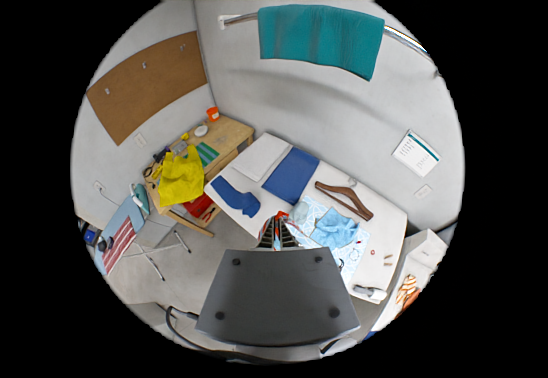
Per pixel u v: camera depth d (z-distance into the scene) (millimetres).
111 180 580
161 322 427
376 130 471
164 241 1278
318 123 671
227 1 332
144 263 1032
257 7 334
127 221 584
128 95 482
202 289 984
